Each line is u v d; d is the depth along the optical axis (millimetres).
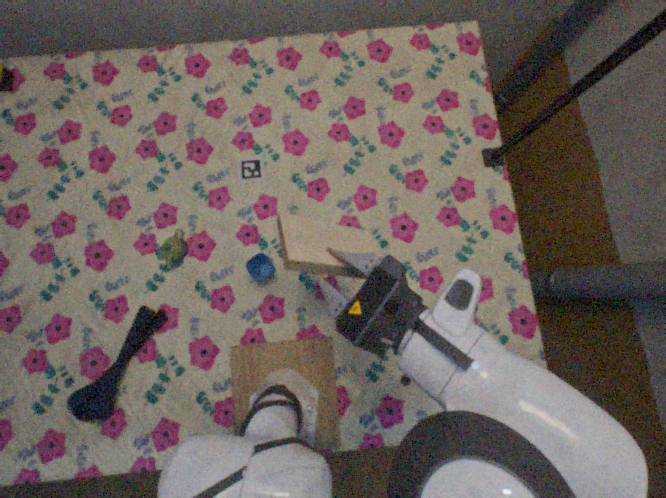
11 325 777
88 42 991
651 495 922
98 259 806
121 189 839
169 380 755
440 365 247
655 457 898
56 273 800
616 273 824
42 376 756
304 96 887
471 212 829
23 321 779
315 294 791
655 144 810
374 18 1015
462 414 172
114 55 910
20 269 801
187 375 757
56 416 741
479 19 1063
